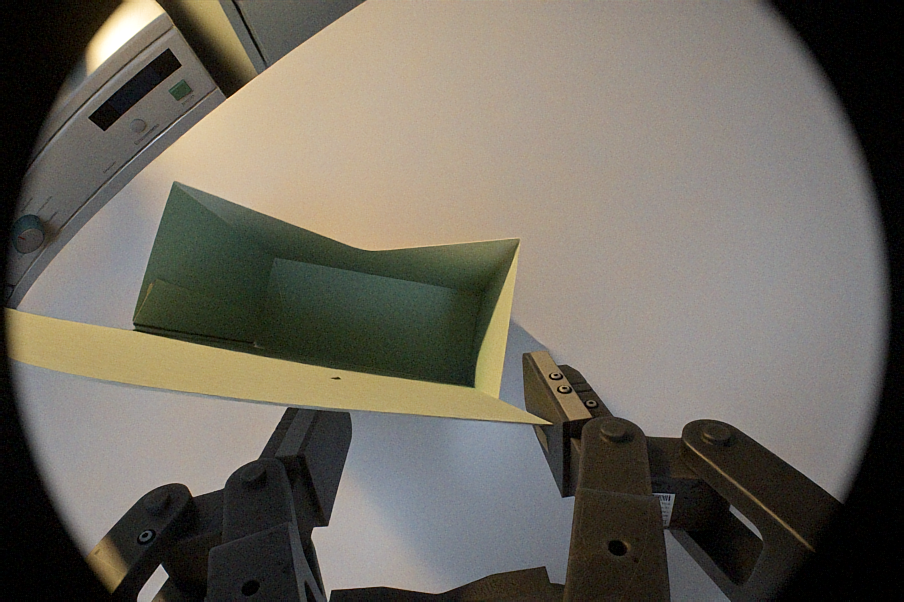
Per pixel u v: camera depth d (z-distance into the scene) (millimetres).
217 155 299
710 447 66
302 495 80
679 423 284
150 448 261
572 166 314
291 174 300
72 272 278
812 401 293
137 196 291
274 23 448
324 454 93
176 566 65
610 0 348
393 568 258
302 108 310
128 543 57
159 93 391
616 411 284
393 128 311
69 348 55
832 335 304
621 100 327
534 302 294
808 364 298
